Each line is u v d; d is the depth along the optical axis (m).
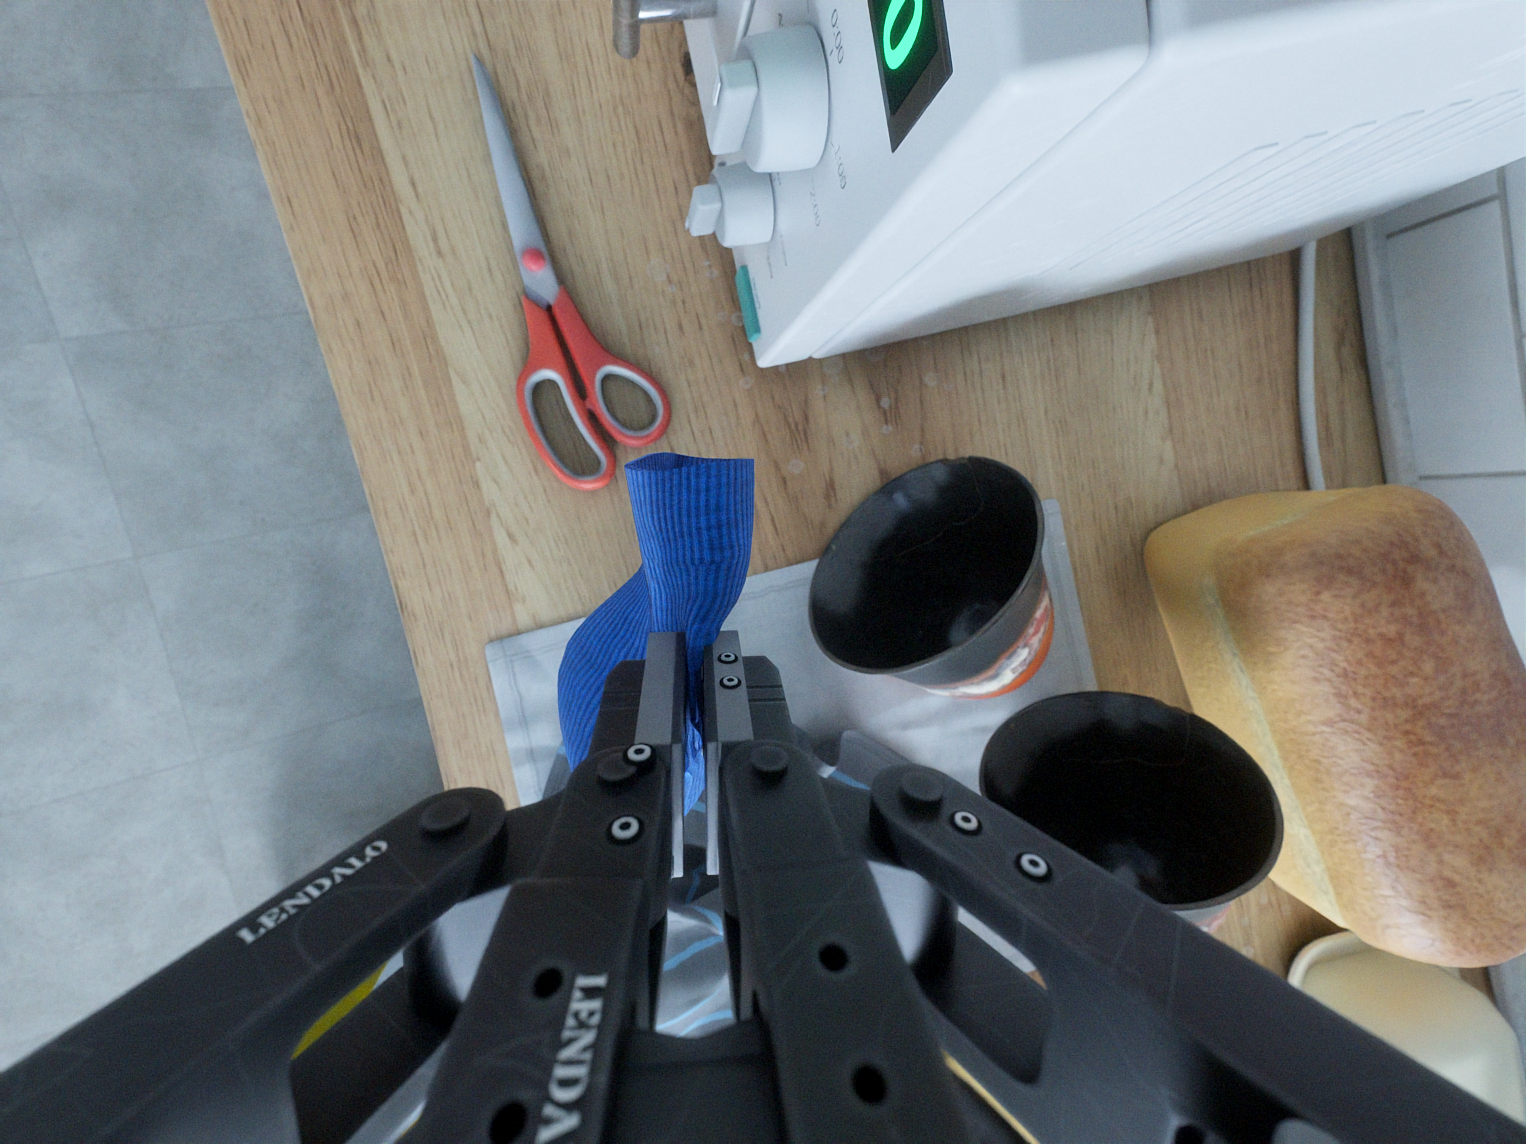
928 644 0.405
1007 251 0.253
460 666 0.365
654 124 0.376
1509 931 0.350
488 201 0.361
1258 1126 0.057
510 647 0.369
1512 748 0.344
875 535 0.401
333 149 0.347
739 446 0.391
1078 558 0.438
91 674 1.123
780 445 0.396
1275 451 0.462
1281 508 0.389
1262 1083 0.056
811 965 0.057
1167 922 0.069
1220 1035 0.059
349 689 1.191
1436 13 0.157
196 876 1.160
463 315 0.360
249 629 1.160
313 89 0.345
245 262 1.144
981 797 0.084
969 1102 0.055
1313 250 0.449
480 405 0.363
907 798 0.082
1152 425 0.444
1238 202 0.271
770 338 0.335
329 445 1.173
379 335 0.353
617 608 0.158
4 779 1.109
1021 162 0.174
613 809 0.080
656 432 0.371
